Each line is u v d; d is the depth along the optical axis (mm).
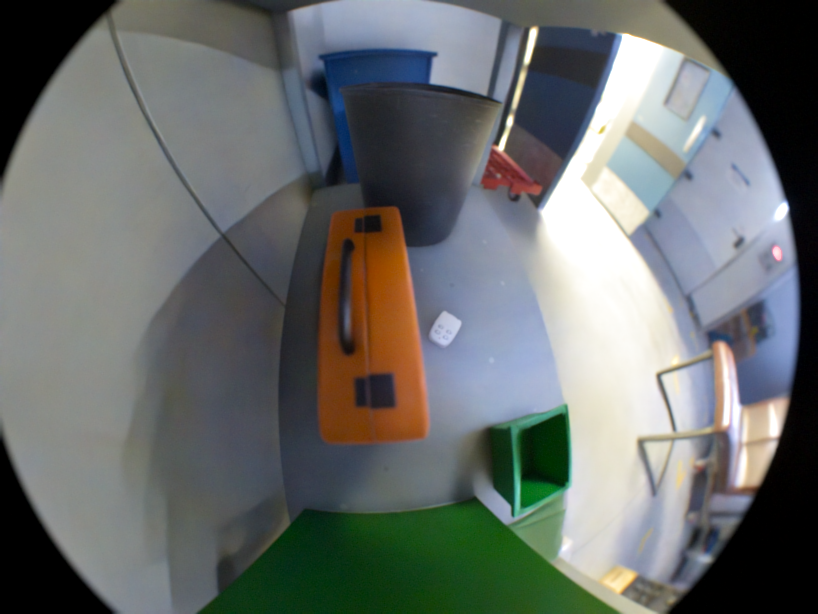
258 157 255
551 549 118
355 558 104
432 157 229
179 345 130
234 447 175
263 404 274
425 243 419
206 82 74
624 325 542
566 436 181
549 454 203
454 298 376
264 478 209
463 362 324
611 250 764
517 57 391
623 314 567
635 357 469
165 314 115
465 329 349
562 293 607
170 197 104
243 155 211
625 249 799
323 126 628
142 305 87
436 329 335
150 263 94
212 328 187
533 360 320
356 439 136
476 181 553
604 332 532
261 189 288
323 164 694
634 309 579
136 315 80
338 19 272
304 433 270
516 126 765
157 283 105
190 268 150
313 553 103
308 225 466
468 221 474
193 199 138
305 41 238
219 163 165
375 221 223
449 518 173
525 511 139
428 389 306
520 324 352
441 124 180
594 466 316
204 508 82
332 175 857
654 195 474
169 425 92
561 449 183
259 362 288
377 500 224
